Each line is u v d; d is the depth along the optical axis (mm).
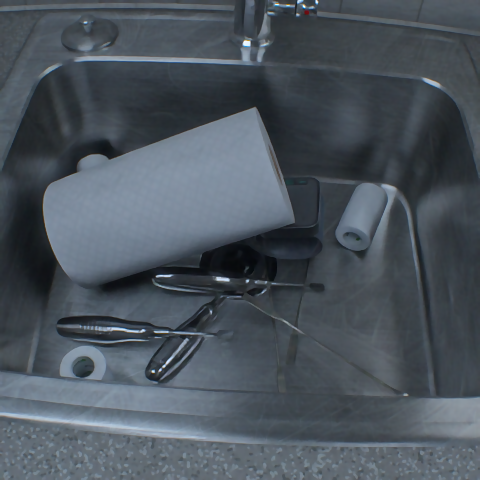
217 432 383
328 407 397
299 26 657
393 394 582
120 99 659
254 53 622
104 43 621
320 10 671
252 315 632
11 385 397
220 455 378
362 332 623
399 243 693
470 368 510
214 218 538
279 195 527
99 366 512
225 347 609
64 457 372
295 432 385
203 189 528
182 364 596
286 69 617
